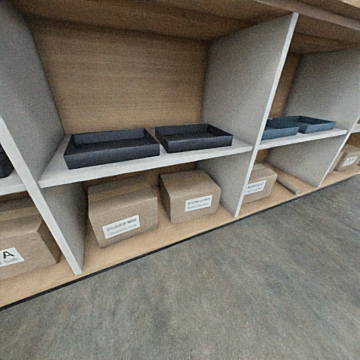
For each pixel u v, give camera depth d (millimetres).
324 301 574
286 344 477
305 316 535
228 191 765
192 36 637
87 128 674
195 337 485
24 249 479
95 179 794
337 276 650
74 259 486
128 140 596
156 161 454
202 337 485
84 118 653
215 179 849
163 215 758
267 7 376
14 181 351
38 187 352
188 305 554
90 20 493
